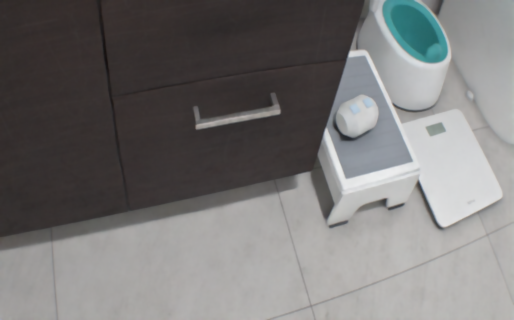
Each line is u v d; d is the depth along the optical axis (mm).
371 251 1117
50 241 1004
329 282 1061
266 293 1028
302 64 816
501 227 1207
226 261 1054
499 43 1254
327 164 1092
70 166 801
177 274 1020
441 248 1146
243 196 1146
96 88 694
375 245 1127
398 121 1161
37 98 661
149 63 697
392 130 1138
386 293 1064
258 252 1076
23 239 992
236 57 749
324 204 1167
